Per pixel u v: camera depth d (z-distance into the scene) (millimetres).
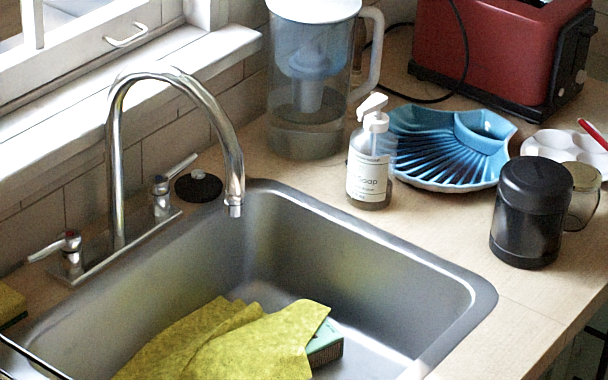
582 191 1743
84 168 1704
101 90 1676
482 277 1692
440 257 1724
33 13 1590
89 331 1629
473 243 1759
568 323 1626
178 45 1788
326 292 1851
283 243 1865
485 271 1707
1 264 1638
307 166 1896
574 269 1722
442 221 1798
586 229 1802
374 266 1772
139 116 1665
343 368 1781
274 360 1702
